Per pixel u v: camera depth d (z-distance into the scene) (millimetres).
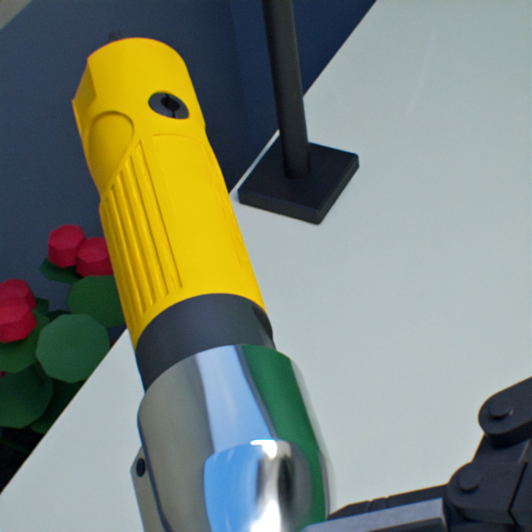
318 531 343
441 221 956
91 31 1670
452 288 912
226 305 420
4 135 1579
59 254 1424
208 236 439
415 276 923
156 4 1773
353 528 339
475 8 1117
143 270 436
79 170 1718
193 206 447
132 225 447
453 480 332
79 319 1367
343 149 1018
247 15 1922
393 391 859
